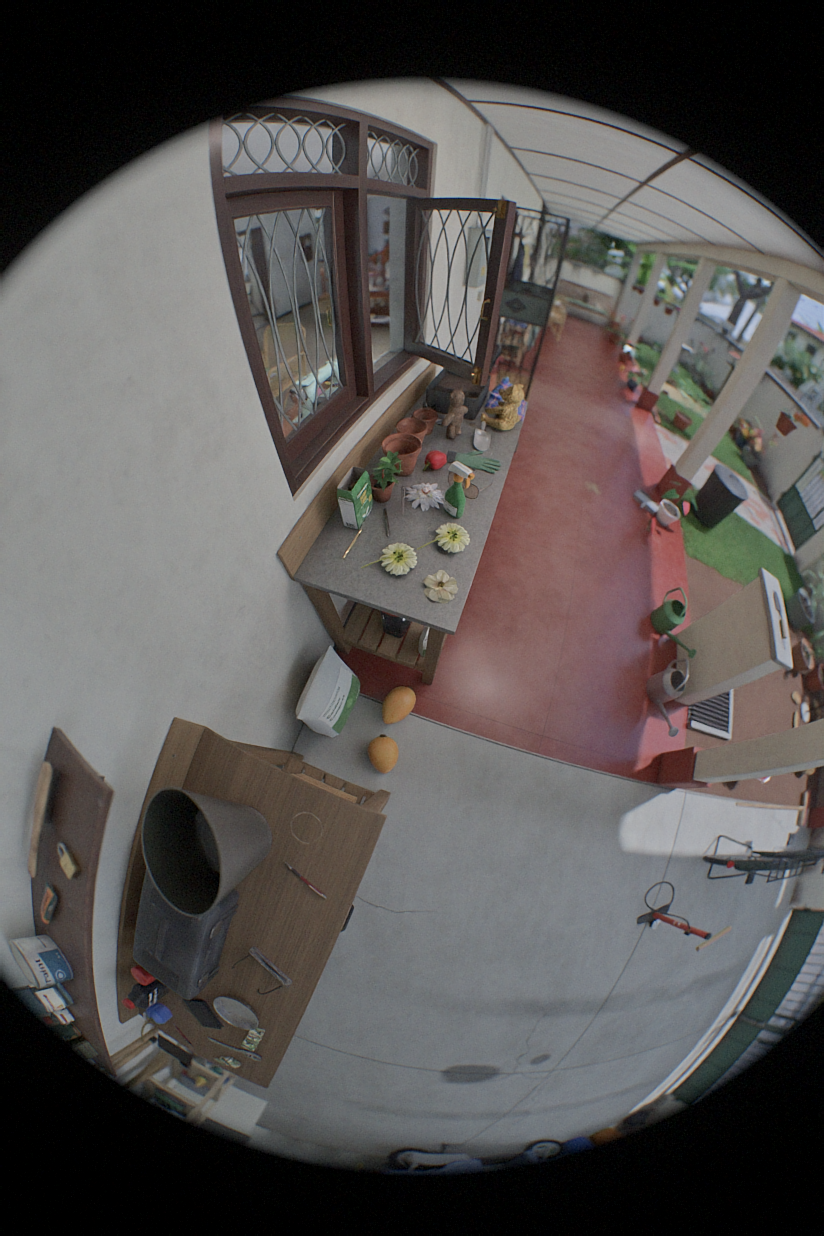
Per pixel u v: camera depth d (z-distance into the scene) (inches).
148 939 15.00
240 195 7.02
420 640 56.38
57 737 12.47
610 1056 23.83
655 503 95.95
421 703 67.44
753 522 101.48
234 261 11.95
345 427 41.94
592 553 84.71
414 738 64.57
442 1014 38.34
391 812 58.53
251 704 42.33
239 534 29.72
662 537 89.79
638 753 63.57
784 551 96.15
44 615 11.51
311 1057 28.15
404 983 42.37
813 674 66.19
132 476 15.47
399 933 47.92
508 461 52.66
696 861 51.30
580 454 103.12
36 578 10.38
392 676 69.46
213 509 24.86
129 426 13.35
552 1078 22.54
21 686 9.99
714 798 57.78
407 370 52.05
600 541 86.70
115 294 6.14
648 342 200.23
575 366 141.62
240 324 17.19
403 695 62.82
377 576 42.34
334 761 61.99
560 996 39.12
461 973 43.73
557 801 59.79
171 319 11.20
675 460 110.65
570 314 210.78
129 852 20.32
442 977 43.27
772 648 39.12
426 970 44.07
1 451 5.14
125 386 11.38
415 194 19.71
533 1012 37.45
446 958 45.49
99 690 17.24
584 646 73.64
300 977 20.64
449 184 21.34
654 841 54.87
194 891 17.74
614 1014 33.44
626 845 55.07
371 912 49.70
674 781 54.33
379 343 139.04
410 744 64.06
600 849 55.11
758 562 90.20
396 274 38.89
